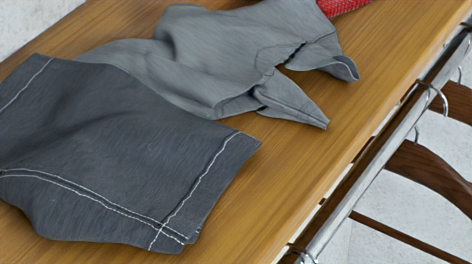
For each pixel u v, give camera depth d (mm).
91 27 805
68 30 801
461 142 1682
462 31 1022
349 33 800
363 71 758
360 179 837
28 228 619
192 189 641
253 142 665
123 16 819
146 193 626
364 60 770
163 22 753
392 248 1942
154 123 659
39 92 718
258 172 663
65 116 676
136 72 717
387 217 1897
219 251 604
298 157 675
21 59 768
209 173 652
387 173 1827
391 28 807
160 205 619
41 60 743
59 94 711
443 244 1854
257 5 804
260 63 722
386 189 1853
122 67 720
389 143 877
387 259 1970
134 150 646
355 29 805
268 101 708
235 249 605
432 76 956
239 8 807
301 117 698
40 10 788
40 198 596
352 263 2040
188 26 746
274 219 627
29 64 739
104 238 593
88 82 705
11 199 616
